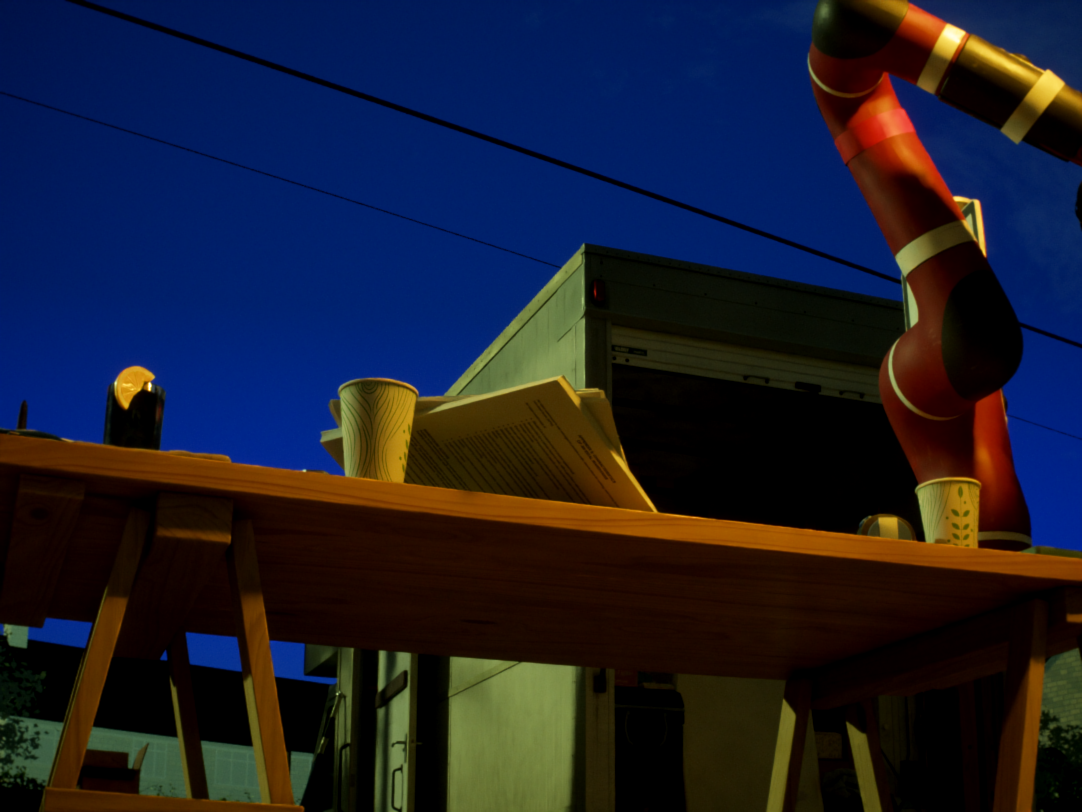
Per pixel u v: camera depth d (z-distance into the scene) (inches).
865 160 78.47
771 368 273.85
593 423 59.92
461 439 62.03
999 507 79.65
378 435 58.62
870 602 70.71
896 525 69.76
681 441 361.10
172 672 74.06
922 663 77.12
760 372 272.51
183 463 54.36
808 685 86.12
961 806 263.37
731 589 68.22
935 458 82.15
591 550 61.88
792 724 85.21
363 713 391.80
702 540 60.96
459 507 57.68
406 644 79.98
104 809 50.59
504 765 269.80
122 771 161.21
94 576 67.13
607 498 62.67
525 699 264.24
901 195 77.16
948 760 271.72
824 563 63.84
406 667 312.51
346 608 72.16
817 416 341.77
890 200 77.52
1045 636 67.89
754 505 345.06
